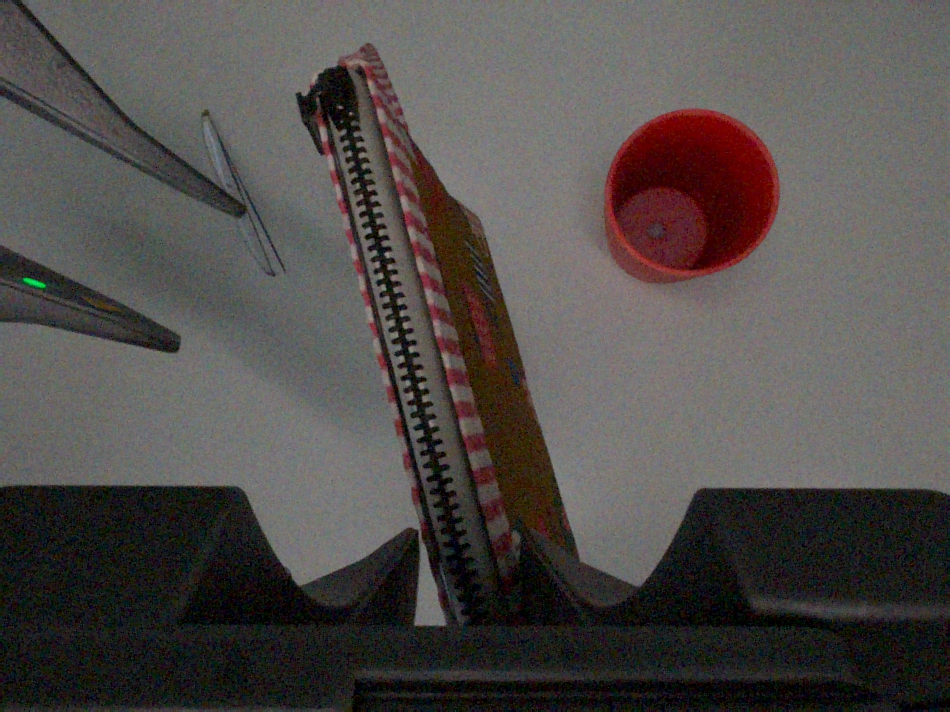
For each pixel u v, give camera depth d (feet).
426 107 1.718
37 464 1.683
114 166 1.747
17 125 1.772
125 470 1.670
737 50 1.690
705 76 1.688
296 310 1.686
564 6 1.724
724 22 1.698
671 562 0.174
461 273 0.672
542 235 1.671
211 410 1.673
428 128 1.713
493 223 1.681
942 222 1.623
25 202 1.750
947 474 1.568
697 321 1.631
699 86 1.686
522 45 1.720
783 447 1.593
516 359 0.844
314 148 1.723
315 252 1.697
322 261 1.694
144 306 1.707
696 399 1.614
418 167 0.633
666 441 1.609
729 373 1.616
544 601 0.380
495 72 1.717
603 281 1.653
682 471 1.600
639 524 1.594
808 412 1.598
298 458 1.651
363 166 0.515
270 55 1.753
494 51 1.723
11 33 0.422
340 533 1.628
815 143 1.657
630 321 1.640
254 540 0.164
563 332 1.646
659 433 1.611
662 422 1.613
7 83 0.428
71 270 1.726
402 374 0.487
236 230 1.714
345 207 0.533
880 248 1.625
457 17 1.737
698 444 1.604
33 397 1.700
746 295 1.631
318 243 1.699
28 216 1.746
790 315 1.621
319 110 0.547
